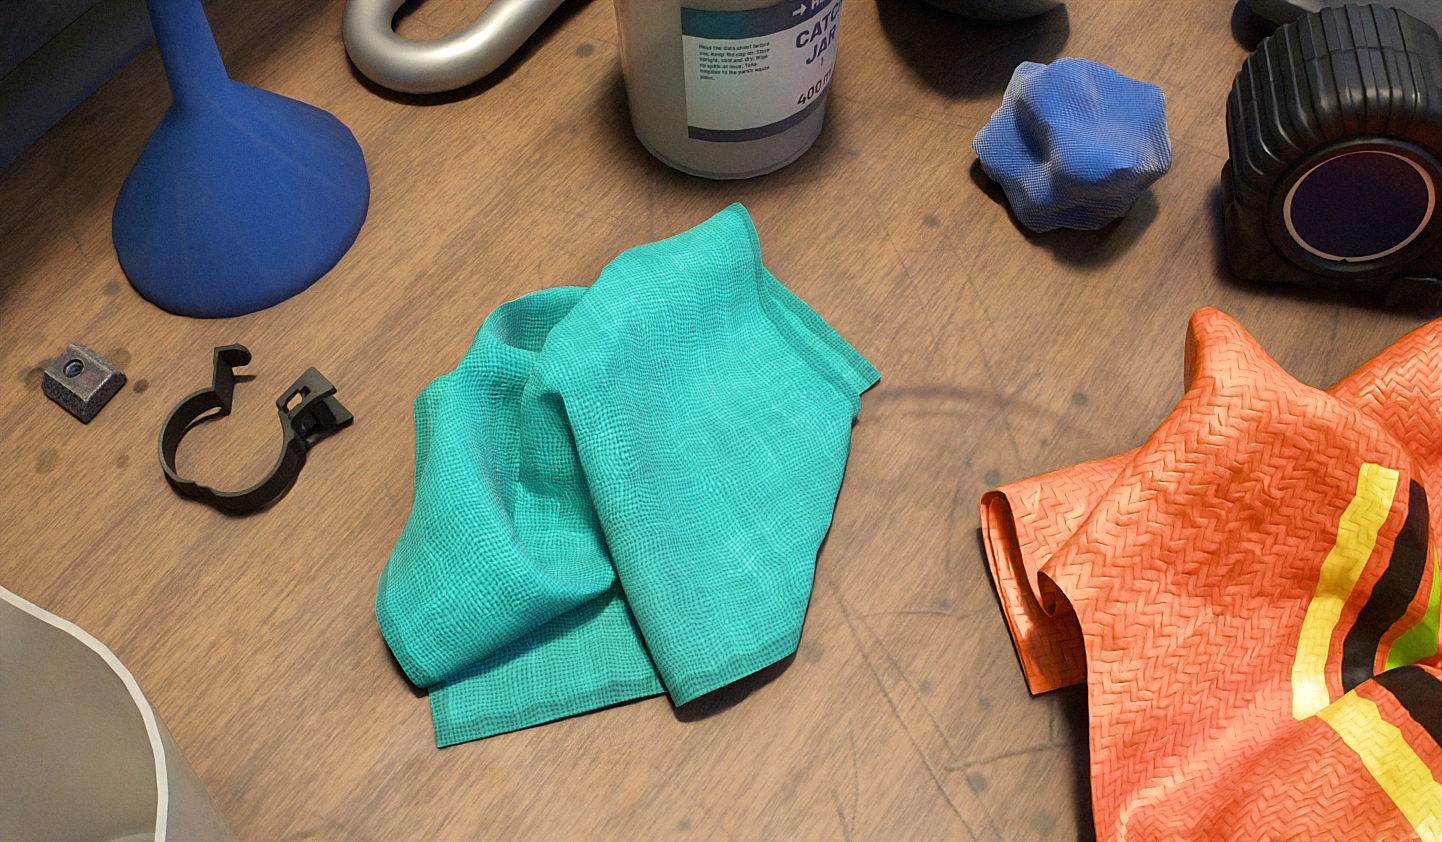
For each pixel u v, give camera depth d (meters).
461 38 0.493
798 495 0.396
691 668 0.364
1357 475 0.343
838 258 0.459
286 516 0.407
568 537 0.399
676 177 0.480
